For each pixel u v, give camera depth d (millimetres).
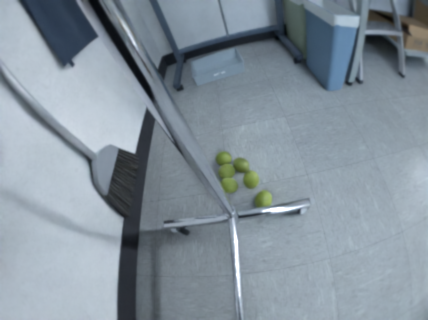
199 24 1178
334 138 694
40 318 213
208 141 873
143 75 146
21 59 294
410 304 262
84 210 485
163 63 1364
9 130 277
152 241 683
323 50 717
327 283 443
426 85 646
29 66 326
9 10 191
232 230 485
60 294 307
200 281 559
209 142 868
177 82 1090
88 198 512
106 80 683
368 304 351
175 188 786
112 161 602
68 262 374
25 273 239
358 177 581
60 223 389
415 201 443
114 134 701
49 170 390
